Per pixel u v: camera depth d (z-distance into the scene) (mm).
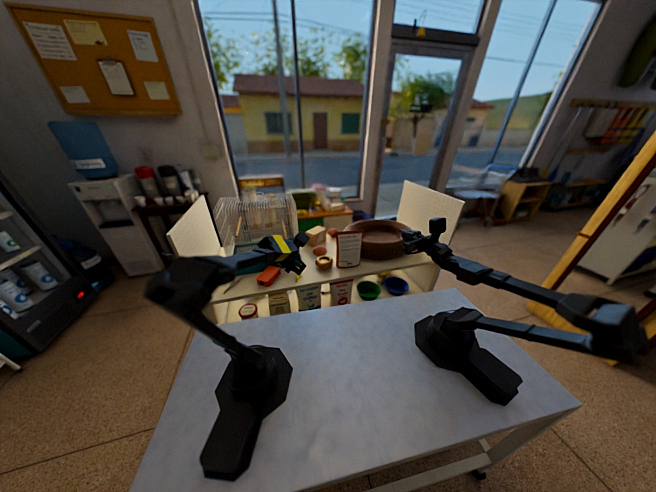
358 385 583
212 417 520
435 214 1107
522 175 3141
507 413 525
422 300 869
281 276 970
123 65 1612
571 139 3283
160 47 1611
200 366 631
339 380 595
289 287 907
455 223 993
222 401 542
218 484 422
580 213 3660
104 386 1225
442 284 2014
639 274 1161
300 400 551
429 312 813
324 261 1021
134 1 1481
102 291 1940
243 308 1037
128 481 896
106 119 1746
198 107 1858
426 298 879
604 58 2721
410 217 1315
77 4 1423
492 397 549
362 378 599
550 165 3449
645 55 2642
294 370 620
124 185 1798
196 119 1906
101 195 1702
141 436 1026
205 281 313
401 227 1221
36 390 1208
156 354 1398
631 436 1022
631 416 1092
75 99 1633
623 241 1198
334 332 734
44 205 1921
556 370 1300
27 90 1553
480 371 568
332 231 1277
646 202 1106
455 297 884
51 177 1836
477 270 522
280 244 561
